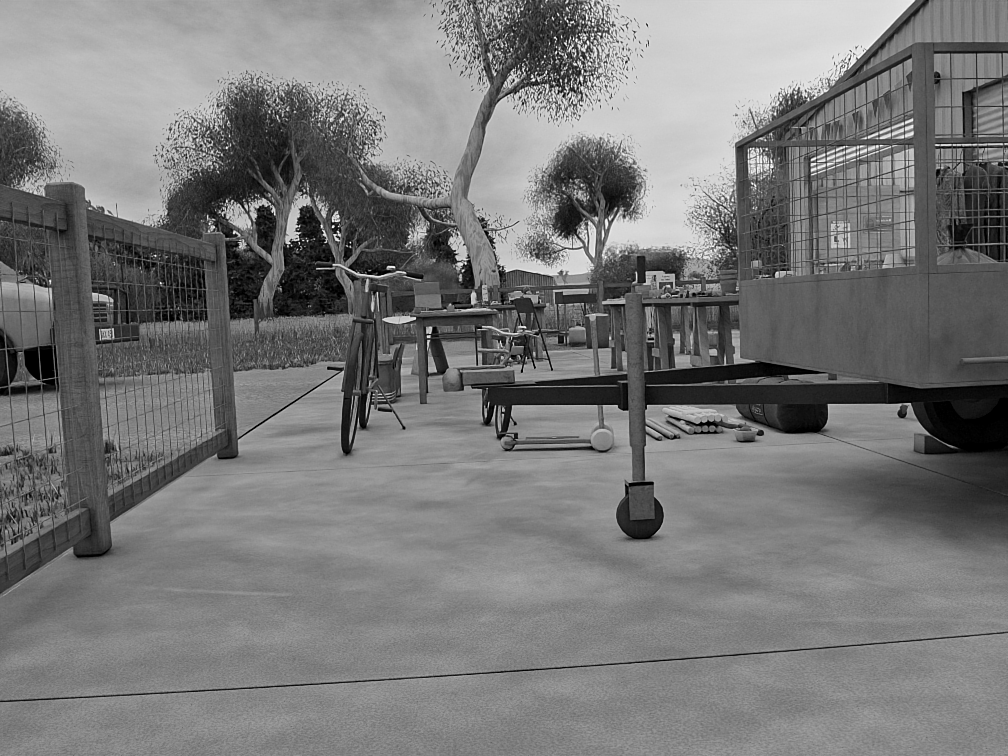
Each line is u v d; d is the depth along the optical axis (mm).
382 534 3101
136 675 1939
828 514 3109
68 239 2854
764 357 3679
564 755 1526
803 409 4912
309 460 4725
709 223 25300
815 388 2745
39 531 2538
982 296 2466
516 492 3706
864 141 3924
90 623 2287
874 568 2478
